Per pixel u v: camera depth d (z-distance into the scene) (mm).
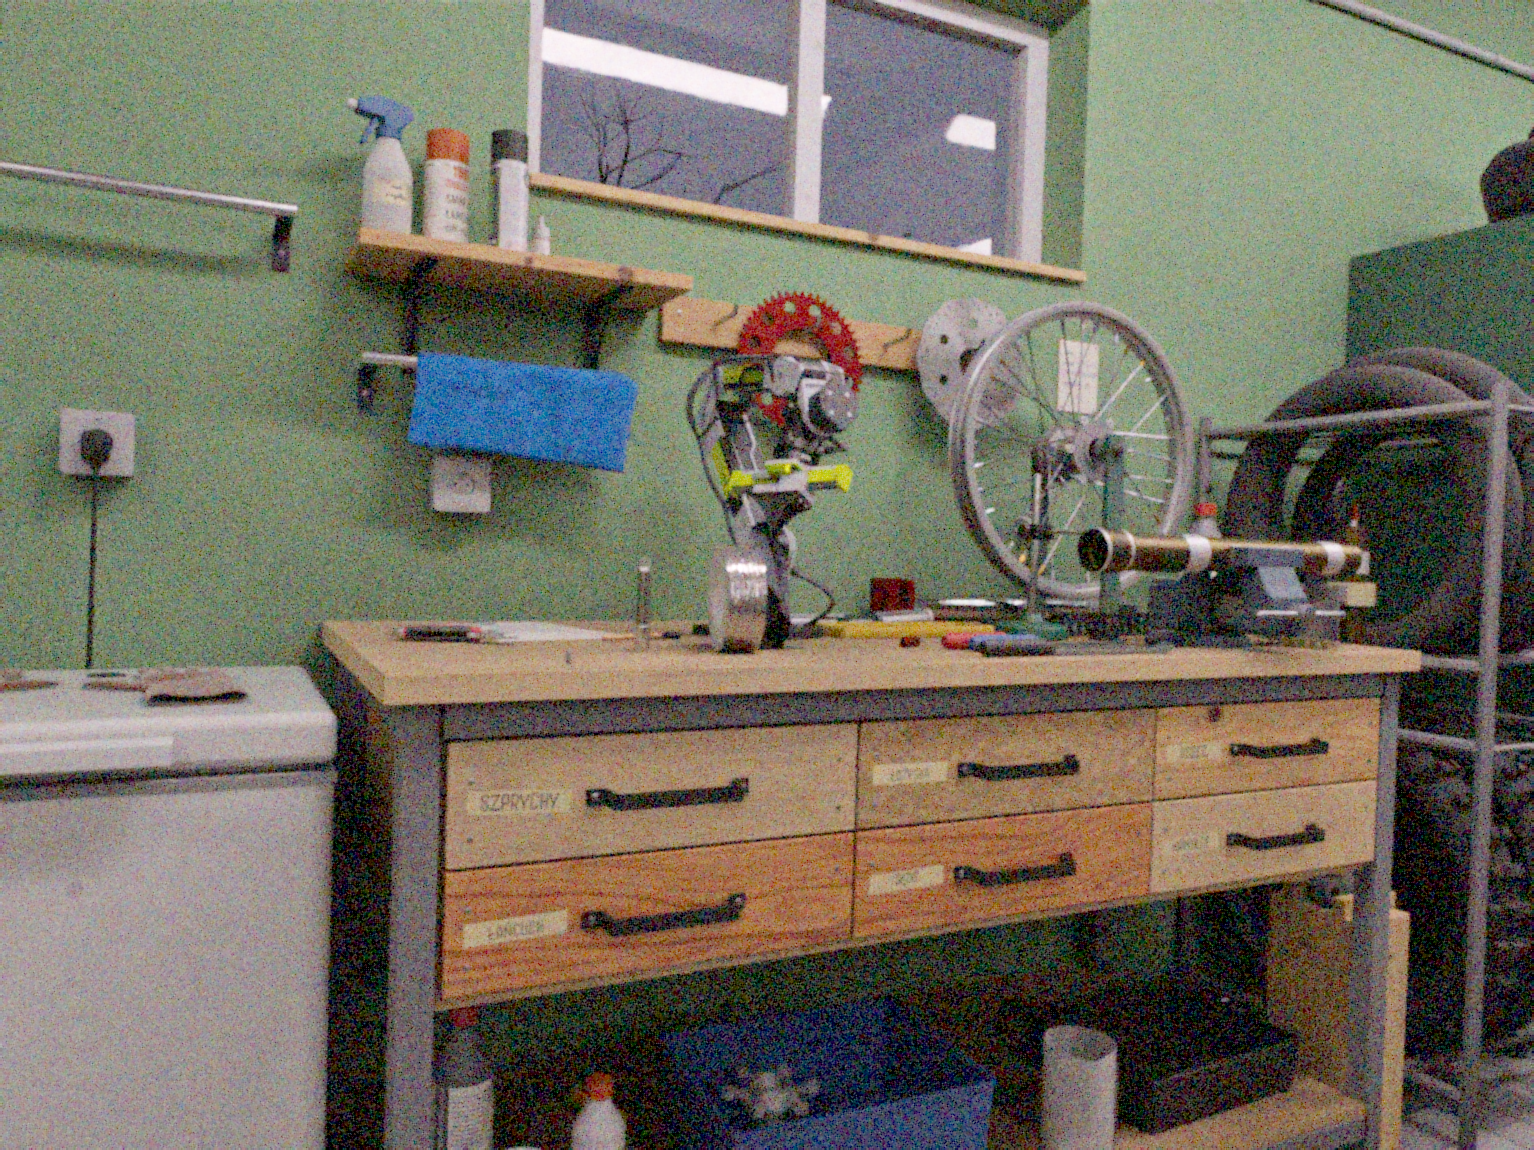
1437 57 2850
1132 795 1537
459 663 1177
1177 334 2474
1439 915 2487
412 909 1109
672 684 1205
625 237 1896
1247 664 1603
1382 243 2775
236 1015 1165
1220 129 2514
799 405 1500
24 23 1508
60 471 1542
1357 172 2726
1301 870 1697
